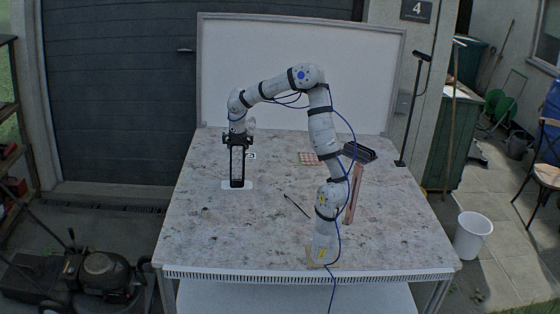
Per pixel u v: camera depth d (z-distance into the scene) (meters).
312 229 1.667
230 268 1.425
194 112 2.853
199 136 2.372
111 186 3.070
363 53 2.323
